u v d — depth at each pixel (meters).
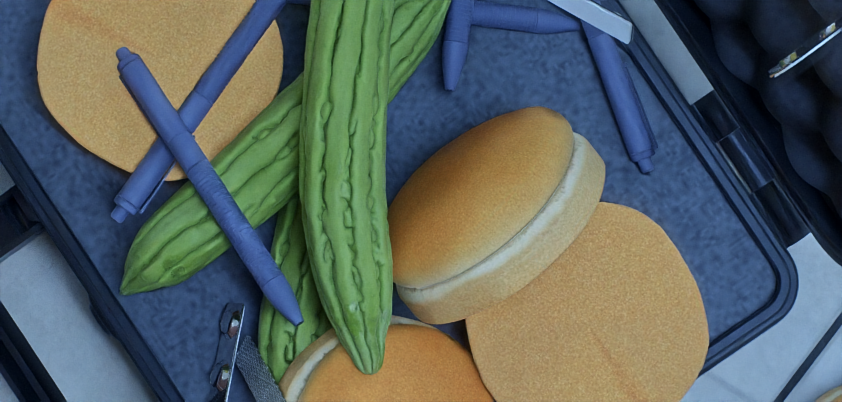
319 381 0.937
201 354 1.004
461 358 0.960
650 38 1.117
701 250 1.006
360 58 0.913
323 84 0.912
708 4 0.965
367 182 0.916
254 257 0.926
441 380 0.950
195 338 1.005
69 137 1.008
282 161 0.945
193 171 0.939
